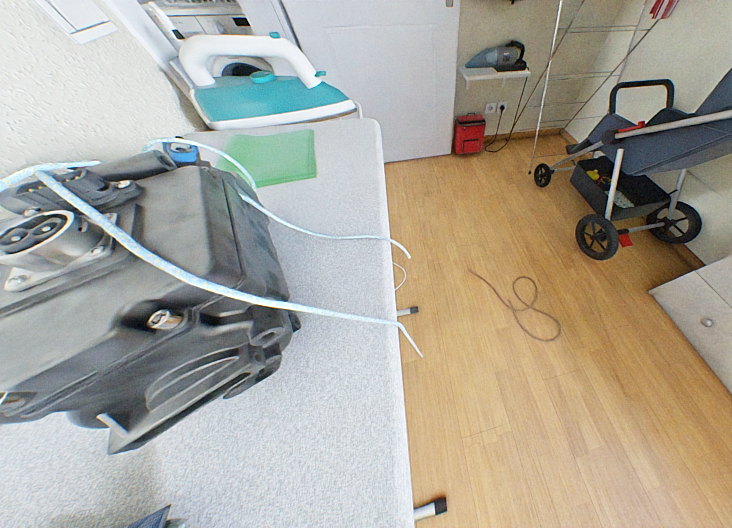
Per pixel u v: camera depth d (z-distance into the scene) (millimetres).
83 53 320
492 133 1929
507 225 1396
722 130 699
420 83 1357
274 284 173
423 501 705
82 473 153
